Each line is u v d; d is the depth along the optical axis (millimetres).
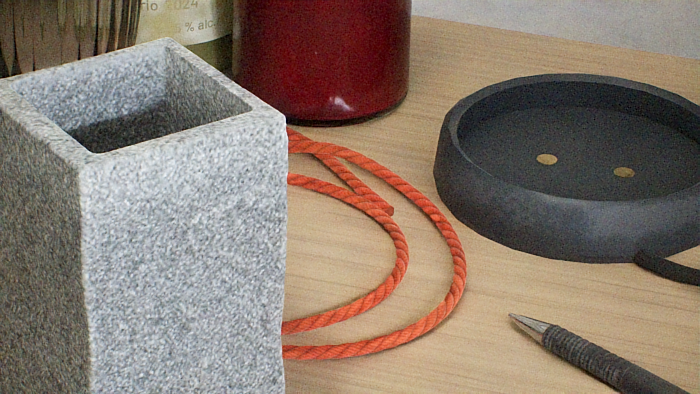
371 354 681
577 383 670
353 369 673
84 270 565
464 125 797
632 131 808
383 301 711
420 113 839
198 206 579
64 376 597
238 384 617
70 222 562
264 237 598
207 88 606
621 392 666
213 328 602
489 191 741
